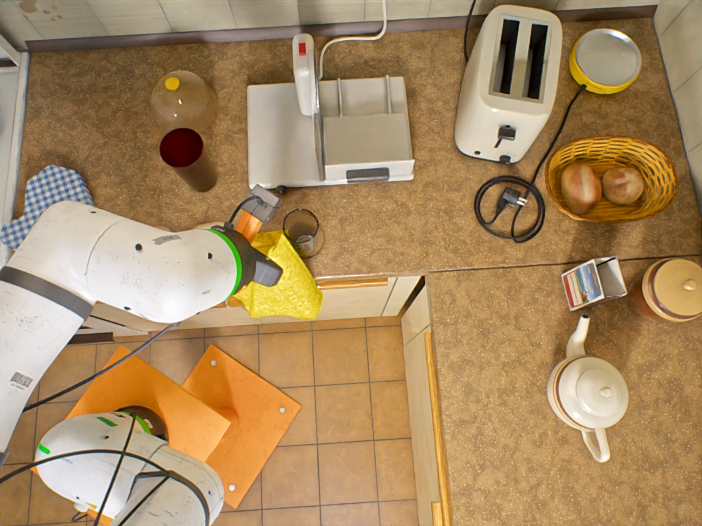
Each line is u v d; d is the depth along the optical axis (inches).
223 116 47.43
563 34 49.42
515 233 44.49
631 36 49.33
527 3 47.87
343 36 49.49
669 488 39.36
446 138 46.76
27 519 70.79
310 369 75.62
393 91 46.65
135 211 45.16
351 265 43.85
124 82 48.36
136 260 22.73
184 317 23.71
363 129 44.94
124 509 29.31
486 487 39.44
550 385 38.77
